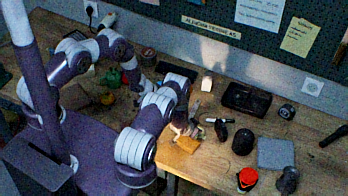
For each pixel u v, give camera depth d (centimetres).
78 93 201.3
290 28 171.5
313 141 188.9
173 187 202.1
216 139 188.8
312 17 163.6
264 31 178.5
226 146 186.8
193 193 253.7
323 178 178.3
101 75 209.7
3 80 205.0
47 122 105.1
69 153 128.8
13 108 216.5
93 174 124.8
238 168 180.5
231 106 196.7
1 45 218.4
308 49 174.9
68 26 229.7
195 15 189.2
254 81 205.1
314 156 184.4
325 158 183.9
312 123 194.6
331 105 194.0
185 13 191.0
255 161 182.6
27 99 123.8
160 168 191.6
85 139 131.8
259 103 200.5
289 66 188.7
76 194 118.5
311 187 175.8
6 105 217.7
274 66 192.6
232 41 190.4
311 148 186.8
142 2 198.0
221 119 187.5
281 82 197.7
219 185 175.7
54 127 107.5
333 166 181.7
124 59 144.4
